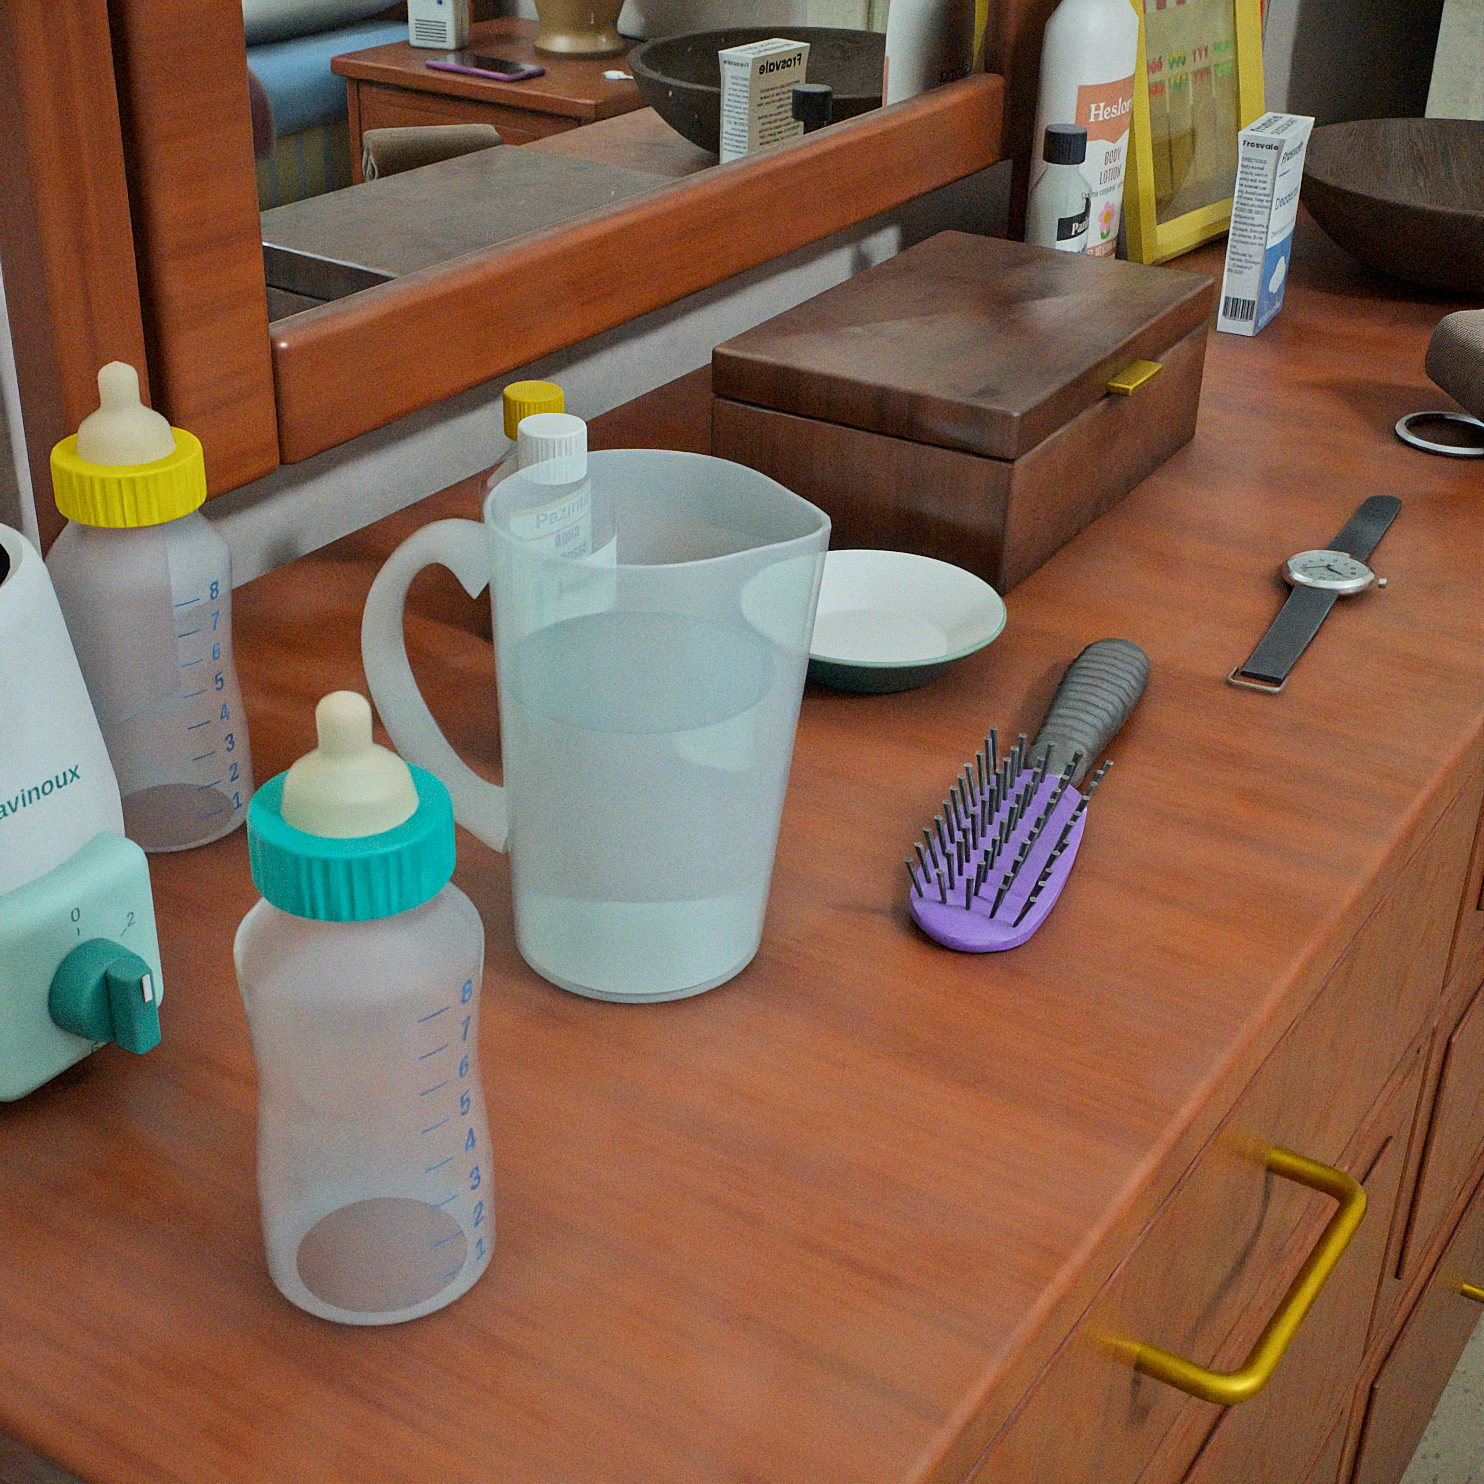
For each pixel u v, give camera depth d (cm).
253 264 81.2
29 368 75.7
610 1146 61.2
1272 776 80.9
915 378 93.5
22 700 59.3
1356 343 126.7
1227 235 146.6
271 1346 54.1
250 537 97.0
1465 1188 131.7
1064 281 106.7
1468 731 84.5
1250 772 81.1
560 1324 55.0
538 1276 56.5
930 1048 65.6
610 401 118.2
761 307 128.9
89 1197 58.7
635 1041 65.5
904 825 77.1
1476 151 146.4
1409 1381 131.3
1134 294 105.1
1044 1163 61.0
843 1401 52.9
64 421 75.9
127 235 75.4
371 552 96.9
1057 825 75.2
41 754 60.1
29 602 59.6
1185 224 141.4
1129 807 78.6
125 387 68.5
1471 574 97.7
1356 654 90.2
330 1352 53.9
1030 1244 58.0
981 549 93.5
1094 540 100.1
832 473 95.8
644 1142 61.4
